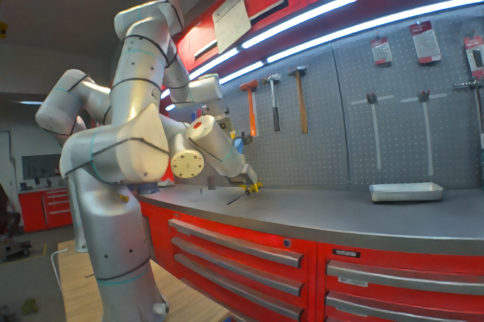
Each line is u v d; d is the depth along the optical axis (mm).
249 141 733
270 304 523
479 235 235
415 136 635
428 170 593
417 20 548
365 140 748
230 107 1234
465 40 437
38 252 2011
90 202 293
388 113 679
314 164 906
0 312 782
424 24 522
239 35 778
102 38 2216
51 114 360
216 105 896
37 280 1383
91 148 286
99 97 450
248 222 592
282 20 681
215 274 715
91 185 300
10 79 1654
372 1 538
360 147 764
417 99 600
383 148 703
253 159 1142
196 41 1010
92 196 298
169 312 360
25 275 1414
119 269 299
